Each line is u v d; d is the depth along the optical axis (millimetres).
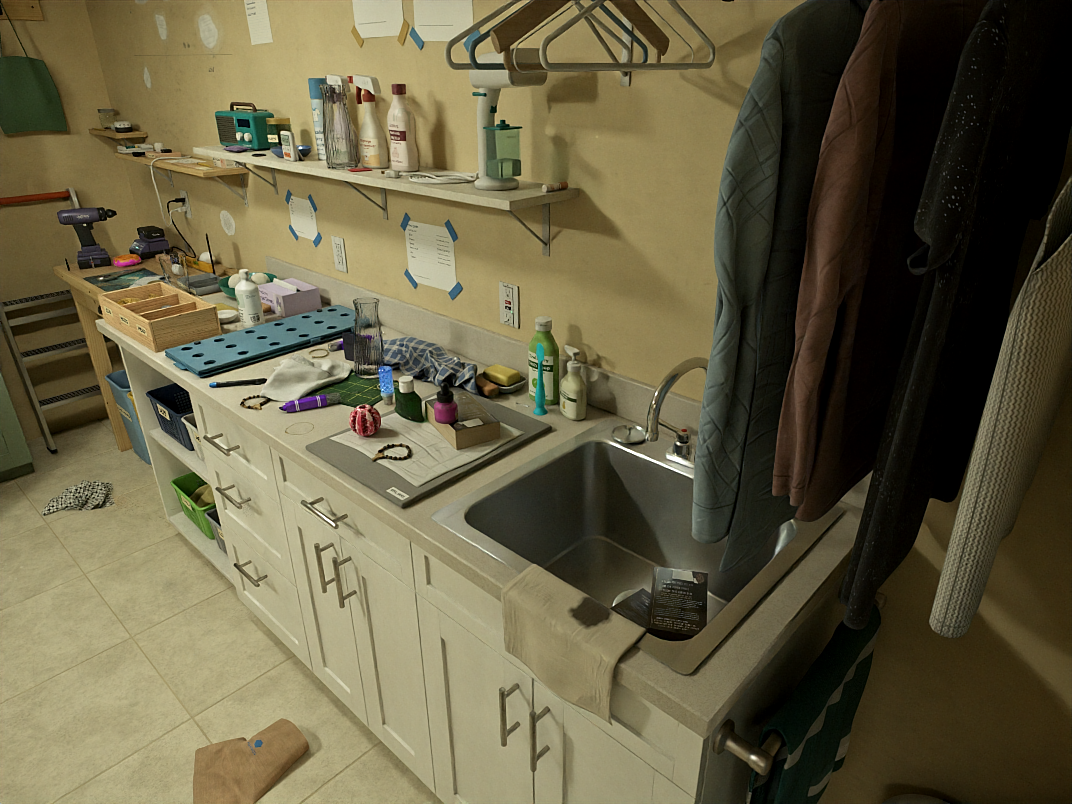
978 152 597
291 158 1985
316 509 1522
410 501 1339
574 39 1453
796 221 804
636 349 1602
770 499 1011
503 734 1254
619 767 1114
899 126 785
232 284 2514
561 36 1473
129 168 3396
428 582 1366
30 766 1854
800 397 763
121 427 3319
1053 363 633
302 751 1861
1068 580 1140
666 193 1420
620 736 1086
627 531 1596
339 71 2027
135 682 2105
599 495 1616
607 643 1014
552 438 1581
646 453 1512
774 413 924
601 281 1609
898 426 730
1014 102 659
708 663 988
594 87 1457
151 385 2480
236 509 2038
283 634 2083
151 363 2041
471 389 1752
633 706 1052
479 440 1527
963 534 711
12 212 3150
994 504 683
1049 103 764
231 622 2330
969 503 698
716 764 1031
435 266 2007
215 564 2421
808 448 867
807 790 1115
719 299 811
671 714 947
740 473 904
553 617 1067
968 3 756
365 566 1532
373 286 2262
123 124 3066
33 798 1773
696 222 1395
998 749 1313
